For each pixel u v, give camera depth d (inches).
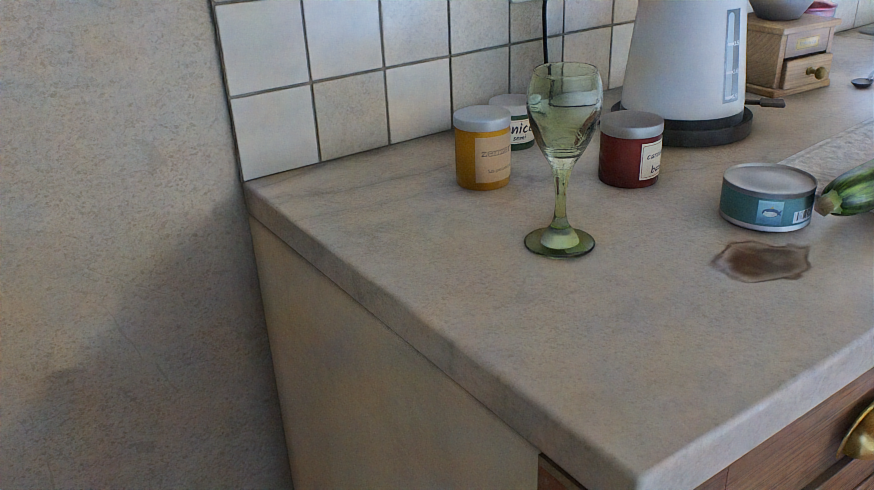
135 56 30.50
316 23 34.05
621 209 30.19
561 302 23.84
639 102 37.27
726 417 18.53
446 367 22.95
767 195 27.14
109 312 33.59
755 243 26.98
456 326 22.82
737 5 34.75
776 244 26.84
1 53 27.79
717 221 28.79
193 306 35.87
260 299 37.87
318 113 35.65
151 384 36.02
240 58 32.60
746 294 23.80
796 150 35.52
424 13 37.09
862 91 44.09
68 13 28.59
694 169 33.85
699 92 35.66
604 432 18.23
